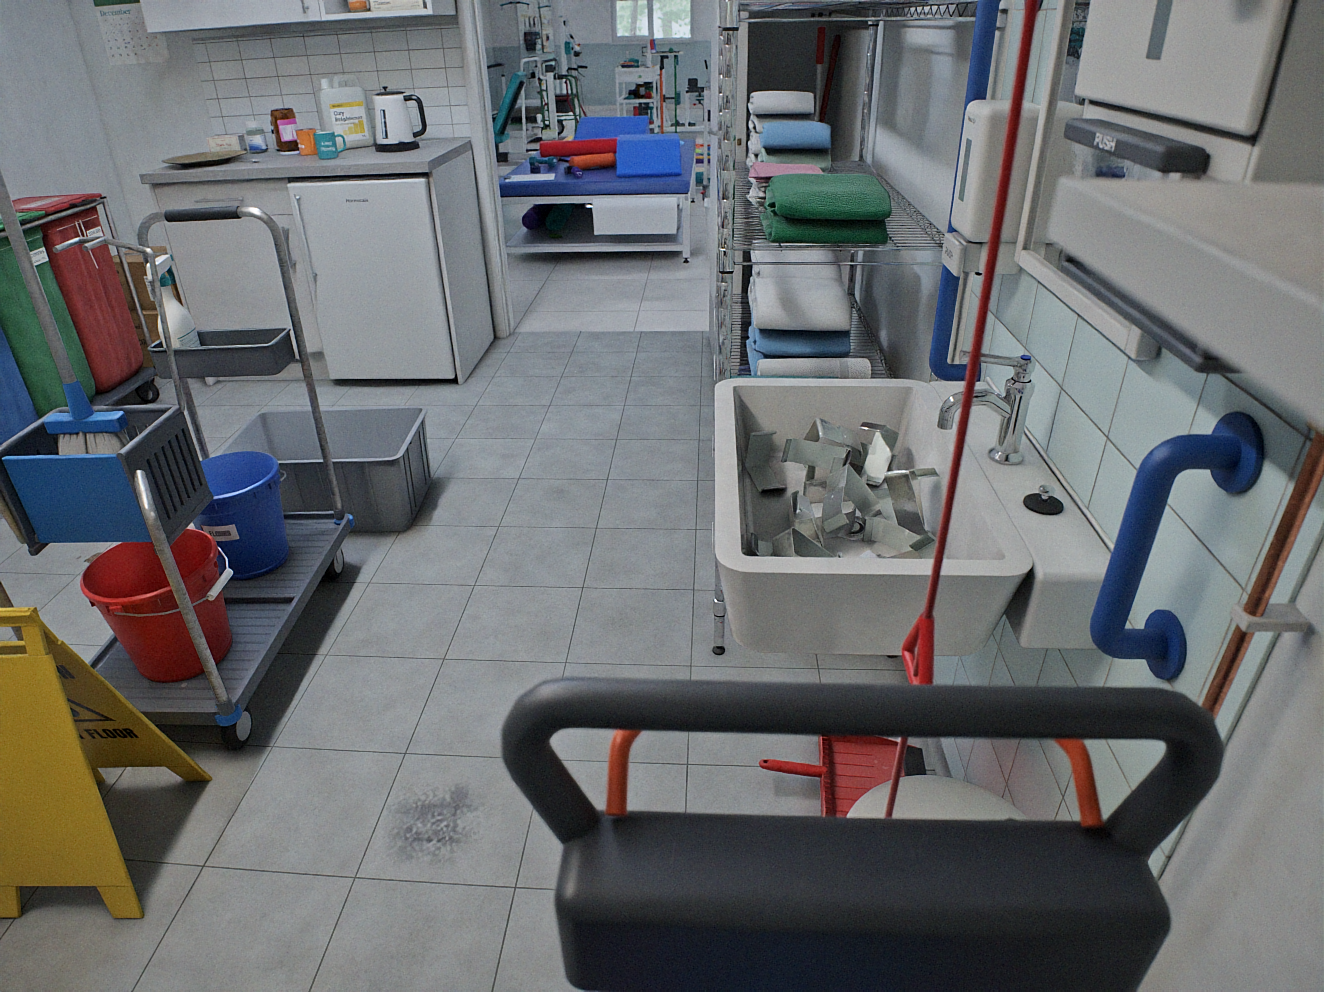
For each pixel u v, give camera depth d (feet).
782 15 10.566
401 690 6.218
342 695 6.180
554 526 8.188
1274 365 0.517
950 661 5.138
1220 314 0.575
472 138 11.557
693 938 1.352
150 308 11.711
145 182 10.129
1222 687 2.133
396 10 10.070
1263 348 0.528
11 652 4.283
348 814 5.229
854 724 1.353
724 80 4.435
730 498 3.430
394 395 11.176
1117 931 1.290
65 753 4.292
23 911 4.606
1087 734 1.334
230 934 4.507
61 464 4.694
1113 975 1.347
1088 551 3.030
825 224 4.902
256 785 5.439
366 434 8.835
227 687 5.597
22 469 4.714
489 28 44.574
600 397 10.926
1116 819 1.423
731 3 4.222
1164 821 1.370
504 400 10.923
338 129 10.910
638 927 1.347
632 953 1.387
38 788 4.342
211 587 5.587
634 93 34.095
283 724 5.926
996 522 3.219
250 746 5.742
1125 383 2.973
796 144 6.153
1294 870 2.038
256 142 11.130
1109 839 1.410
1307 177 1.594
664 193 16.099
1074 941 1.301
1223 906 2.331
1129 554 2.448
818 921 1.322
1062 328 3.526
